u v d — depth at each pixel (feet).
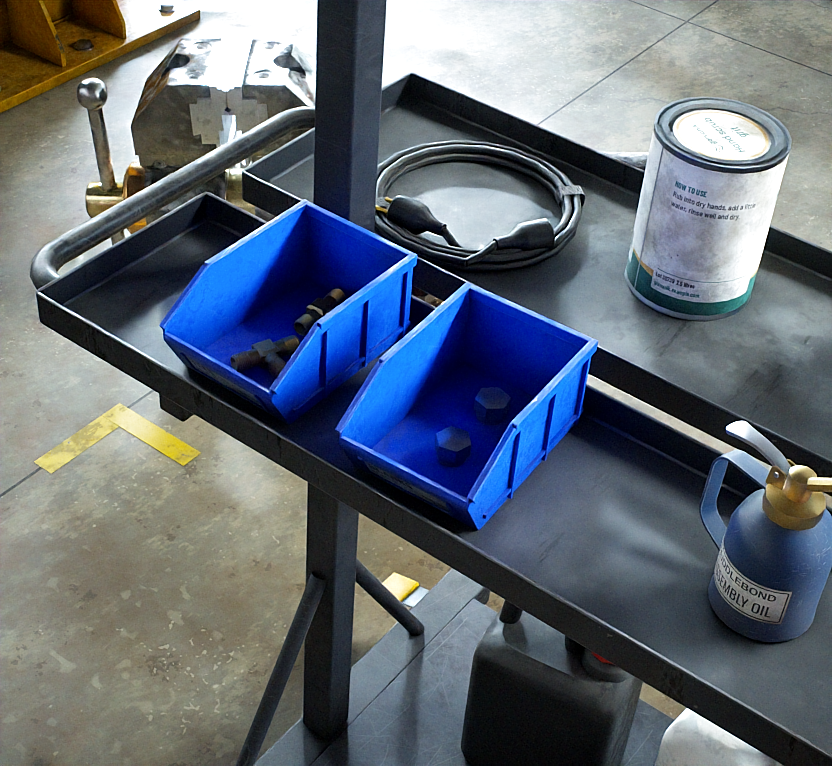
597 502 3.834
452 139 5.194
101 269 4.371
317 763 5.934
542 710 5.522
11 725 6.752
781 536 3.346
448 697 6.239
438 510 3.767
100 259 4.347
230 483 8.073
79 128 10.792
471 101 5.240
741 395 4.219
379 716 6.136
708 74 12.208
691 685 3.303
